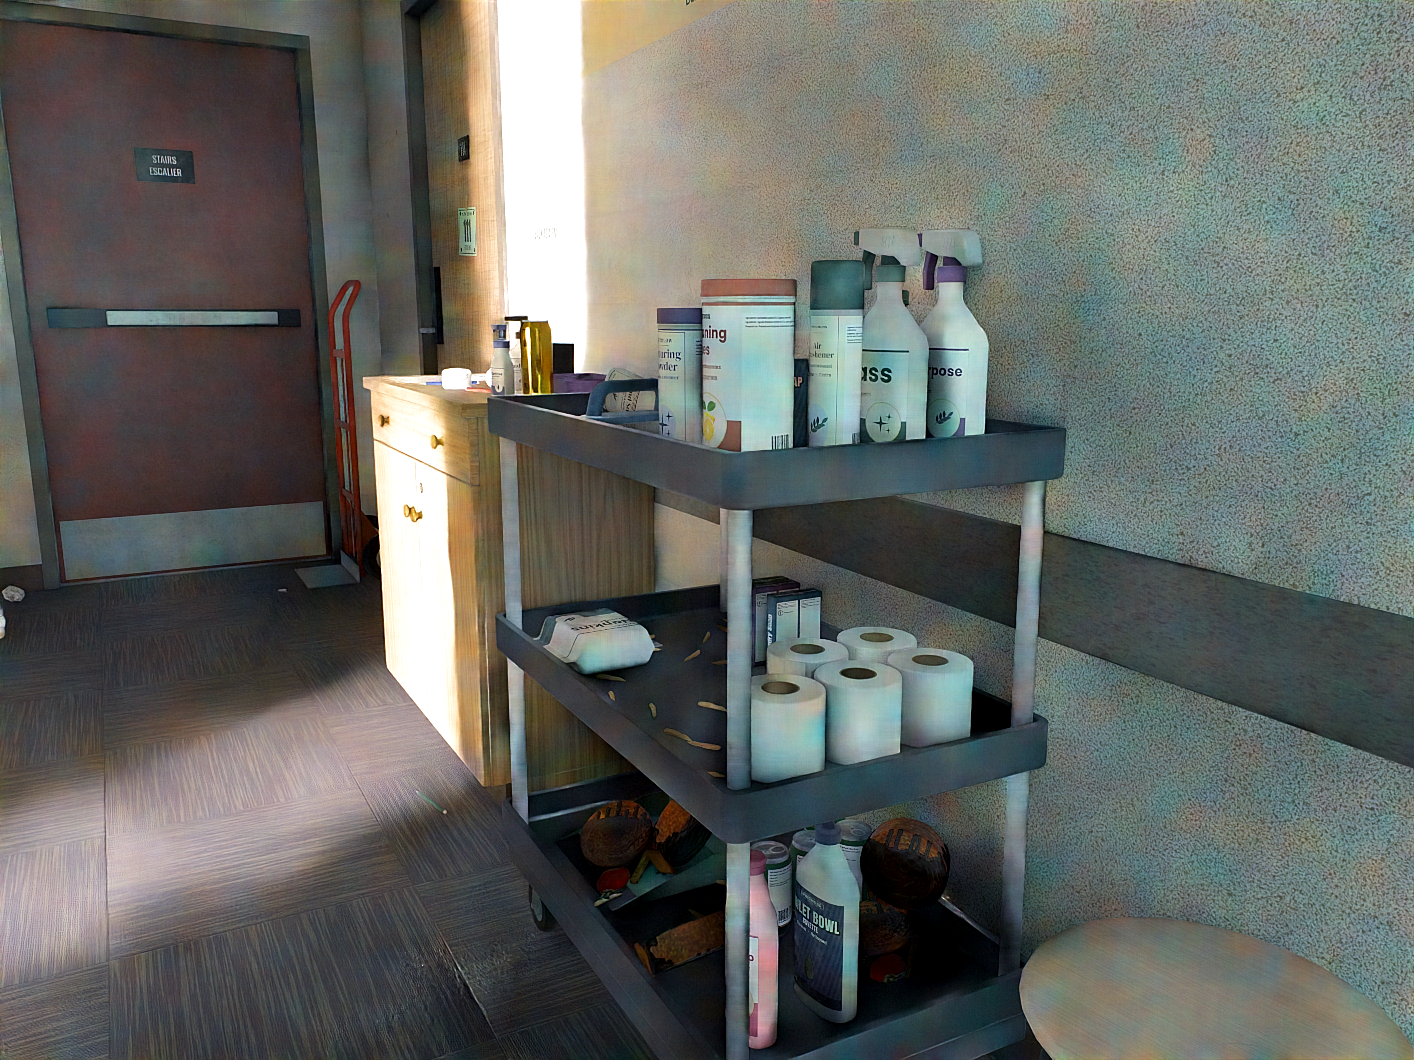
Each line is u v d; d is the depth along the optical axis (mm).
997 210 1457
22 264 4162
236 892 2082
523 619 1872
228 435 4539
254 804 2445
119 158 4206
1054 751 1456
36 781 2574
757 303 1161
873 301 1707
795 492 1136
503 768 2364
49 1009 1749
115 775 2602
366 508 4806
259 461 4611
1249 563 1181
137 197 4254
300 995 1773
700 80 2113
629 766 2509
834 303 1199
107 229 4226
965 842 1632
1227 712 1222
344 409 4406
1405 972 1081
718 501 1123
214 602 4100
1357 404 1067
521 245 3071
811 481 1143
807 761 1300
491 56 3104
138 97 4202
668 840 1642
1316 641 1108
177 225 4330
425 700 2747
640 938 1580
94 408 4305
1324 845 1139
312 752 2724
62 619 3888
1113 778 1373
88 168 4167
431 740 2794
